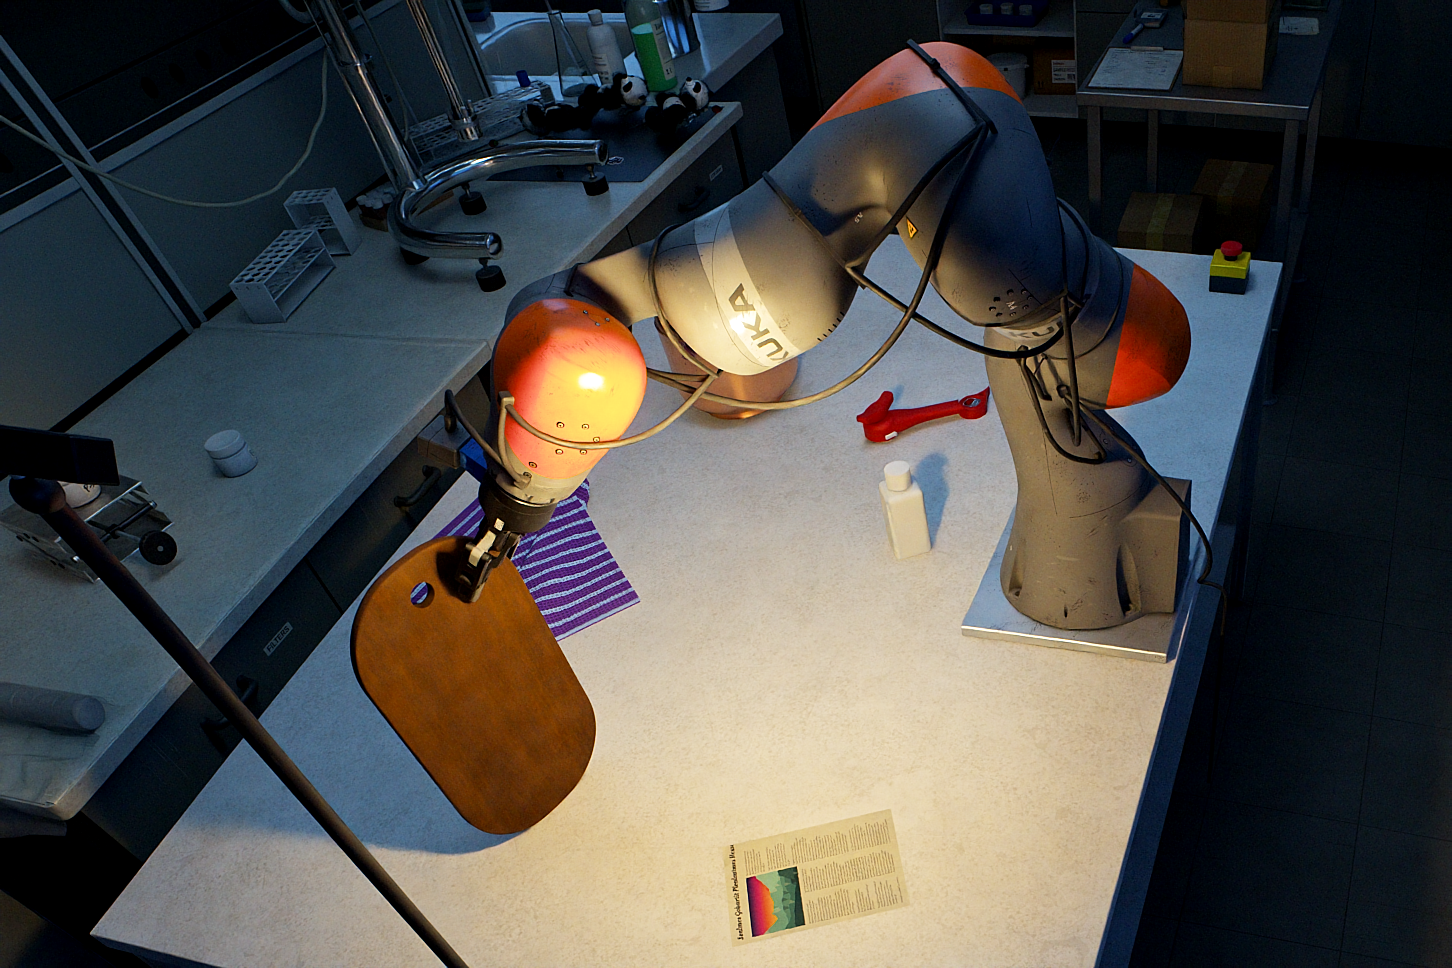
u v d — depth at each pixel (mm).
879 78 819
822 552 1651
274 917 1329
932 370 1917
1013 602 1535
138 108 1967
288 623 1763
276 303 2169
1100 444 1313
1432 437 3207
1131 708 1454
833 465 1772
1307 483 3092
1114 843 1338
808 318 890
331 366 2019
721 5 2855
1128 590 1505
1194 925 2313
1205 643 2427
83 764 1451
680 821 1382
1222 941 2290
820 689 1494
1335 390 3351
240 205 2030
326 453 1848
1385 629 2762
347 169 2398
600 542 1692
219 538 1729
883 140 822
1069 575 1459
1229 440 1769
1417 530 2970
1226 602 1561
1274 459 3158
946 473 1745
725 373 1751
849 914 1297
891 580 1608
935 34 4204
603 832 1378
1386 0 3767
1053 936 1272
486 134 2595
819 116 4727
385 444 1849
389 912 1325
